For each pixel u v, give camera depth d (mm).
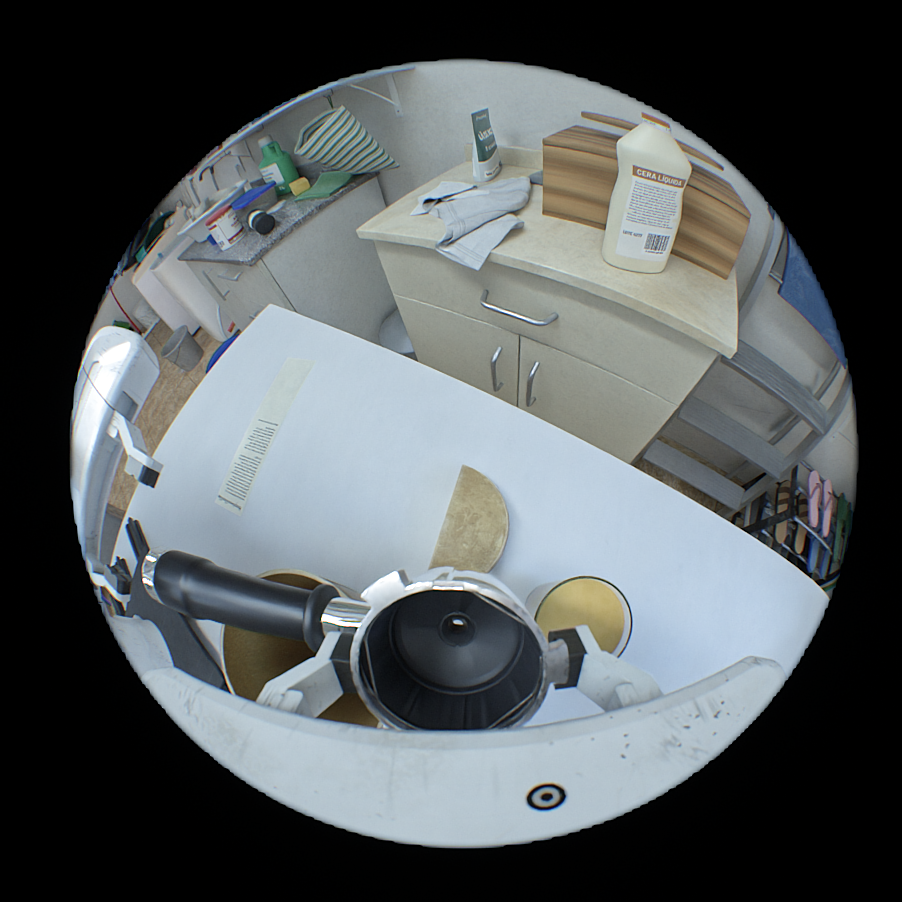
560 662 82
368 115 536
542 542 340
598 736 51
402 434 415
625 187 260
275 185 762
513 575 330
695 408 738
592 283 361
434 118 511
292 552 369
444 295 575
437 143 588
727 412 817
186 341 1642
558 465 372
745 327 565
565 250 391
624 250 334
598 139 311
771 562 279
